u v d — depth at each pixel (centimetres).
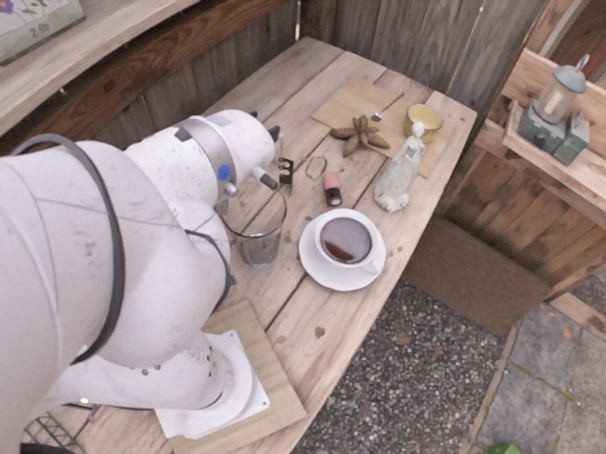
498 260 118.8
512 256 141.6
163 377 22.1
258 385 46.8
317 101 80.1
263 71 85.5
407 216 64.8
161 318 14.4
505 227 132.8
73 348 8.6
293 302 55.6
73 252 8.7
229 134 28.1
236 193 27.8
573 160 60.7
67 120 46.6
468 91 88.1
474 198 133.0
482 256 122.0
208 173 25.3
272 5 75.0
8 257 6.1
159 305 14.3
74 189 10.1
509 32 67.7
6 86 25.2
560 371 128.2
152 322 14.1
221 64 78.3
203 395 25.9
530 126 62.7
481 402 123.7
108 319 11.1
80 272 8.9
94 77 48.0
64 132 47.3
